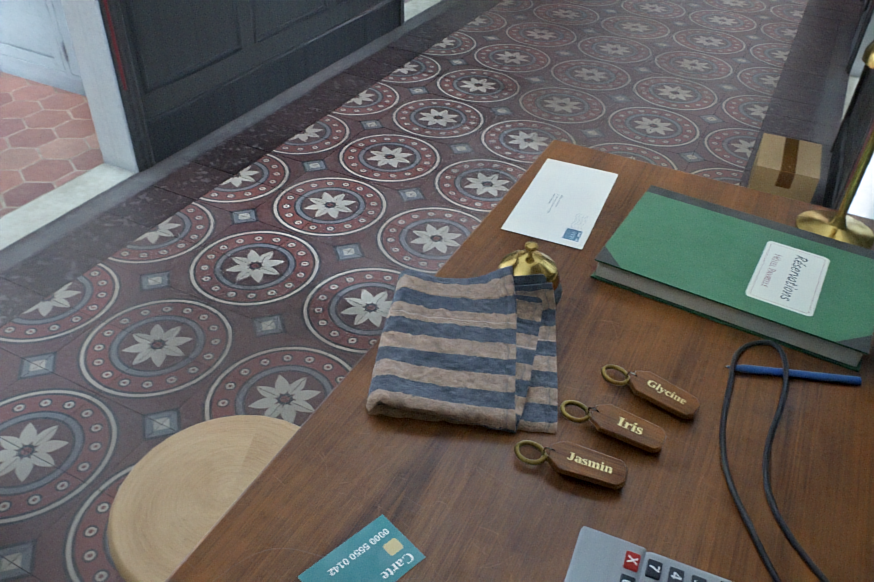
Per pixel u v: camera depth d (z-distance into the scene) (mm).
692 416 716
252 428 1113
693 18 4238
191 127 2764
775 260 902
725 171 2793
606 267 892
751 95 3382
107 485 1571
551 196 1053
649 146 2934
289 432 1109
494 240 962
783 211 1049
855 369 791
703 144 2966
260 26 2958
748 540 622
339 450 680
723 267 886
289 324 2003
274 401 1779
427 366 748
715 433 715
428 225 2417
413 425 707
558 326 831
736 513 643
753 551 614
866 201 2060
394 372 732
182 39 2608
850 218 1023
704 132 3057
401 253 2286
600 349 803
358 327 2004
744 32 4079
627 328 833
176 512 994
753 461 689
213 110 2843
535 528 623
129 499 1005
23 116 2919
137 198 2475
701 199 1067
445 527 620
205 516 991
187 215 2406
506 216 1009
